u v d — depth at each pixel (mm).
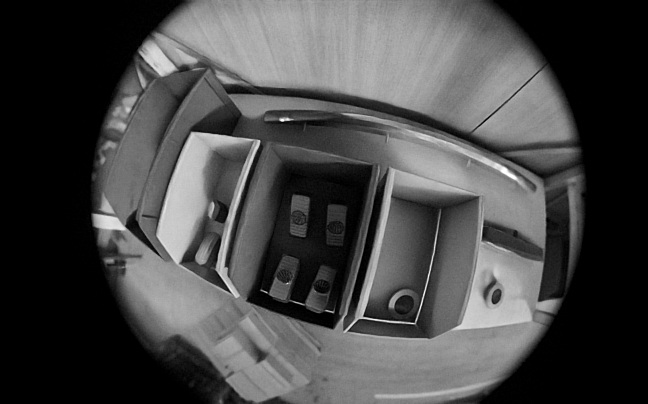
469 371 1164
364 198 271
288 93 396
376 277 295
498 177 342
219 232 311
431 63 227
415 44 203
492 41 141
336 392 1181
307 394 1169
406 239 310
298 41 243
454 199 248
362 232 195
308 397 1157
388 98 344
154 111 262
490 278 289
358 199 326
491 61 171
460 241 231
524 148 302
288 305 264
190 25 184
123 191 225
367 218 198
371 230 239
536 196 331
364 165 221
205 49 252
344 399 1154
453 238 252
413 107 346
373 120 305
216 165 317
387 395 1156
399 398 1137
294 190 330
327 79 331
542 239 303
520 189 335
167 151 200
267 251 298
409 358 1272
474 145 359
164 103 282
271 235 305
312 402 1138
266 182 244
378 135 360
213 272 277
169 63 257
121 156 206
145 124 249
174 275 1432
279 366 828
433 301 248
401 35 196
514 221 317
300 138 358
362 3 160
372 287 291
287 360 888
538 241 302
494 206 326
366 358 1289
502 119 265
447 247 263
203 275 245
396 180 241
